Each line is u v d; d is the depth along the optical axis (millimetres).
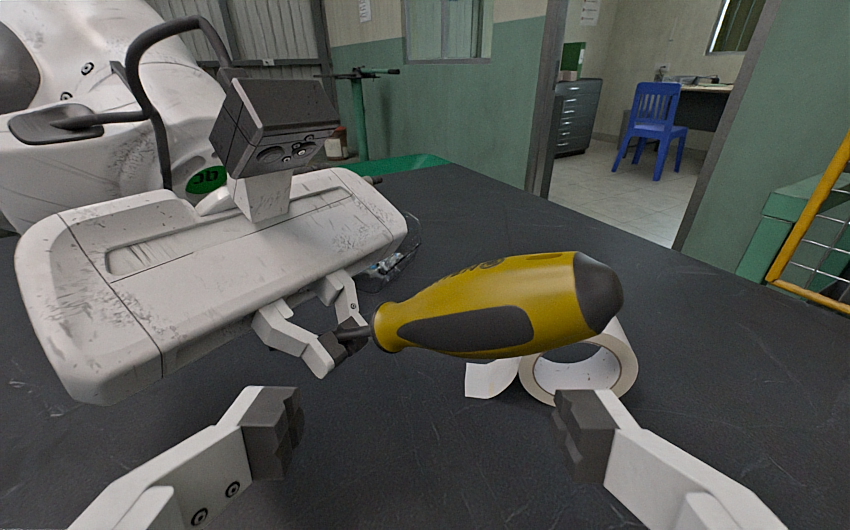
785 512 254
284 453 91
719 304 465
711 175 1225
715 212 1243
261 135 136
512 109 1983
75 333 129
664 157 3171
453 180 966
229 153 153
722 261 1263
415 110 2980
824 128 965
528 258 120
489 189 893
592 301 101
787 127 1028
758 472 279
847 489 266
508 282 114
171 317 149
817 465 282
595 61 4445
